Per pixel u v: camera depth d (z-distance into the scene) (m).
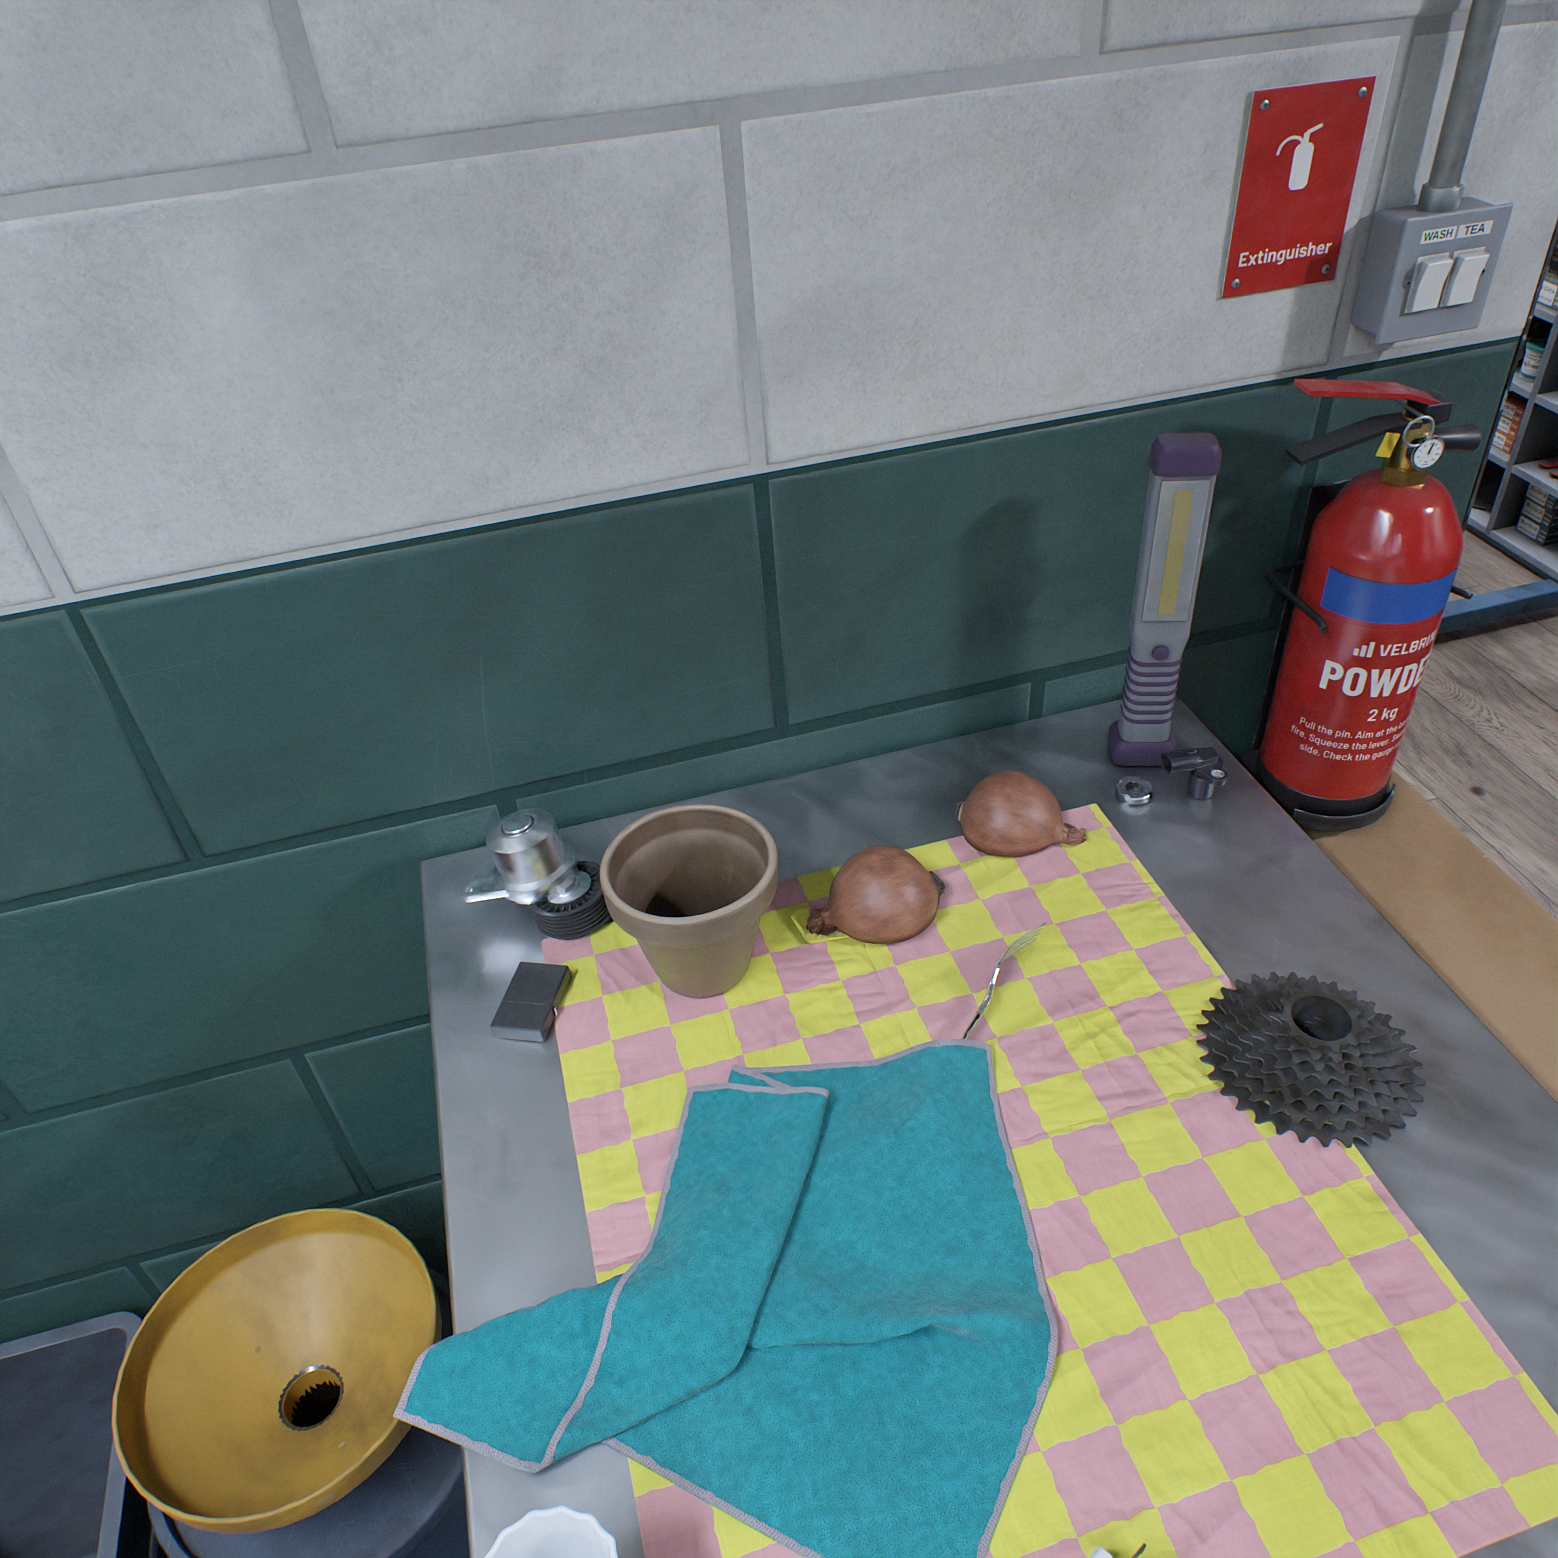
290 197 0.655
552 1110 0.757
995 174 0.753
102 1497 1.296
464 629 0.840
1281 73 0.764
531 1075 0.779
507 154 0.673
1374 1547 0.543
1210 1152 0.704
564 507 0.809
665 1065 0.777
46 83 0.596
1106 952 0.827
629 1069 0.777
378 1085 1.090
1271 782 1.073
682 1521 0.571
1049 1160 0.707
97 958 0.922
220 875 0.908
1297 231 0.830
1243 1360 0.612
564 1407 0.612
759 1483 0.580
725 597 0.883
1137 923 0.845
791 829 0.946
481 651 0.854
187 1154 1.078
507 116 0.661
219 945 0.947
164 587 0.767
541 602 0.844
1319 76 0.772
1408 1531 0.548
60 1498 1.277
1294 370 0.904
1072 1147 0.712
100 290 0.657
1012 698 1.022
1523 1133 0.701
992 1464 0.580
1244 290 0.846
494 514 0.799
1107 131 0.756
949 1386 0.609
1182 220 0.806
